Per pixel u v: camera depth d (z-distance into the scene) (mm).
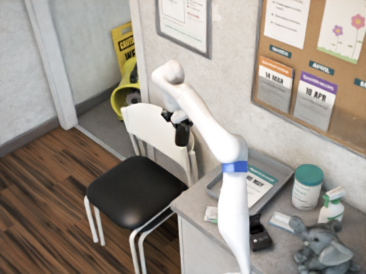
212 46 2069
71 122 3788
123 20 3831
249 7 1814
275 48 1803
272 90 1905
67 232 3031
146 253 2887
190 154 2391
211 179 2091
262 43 1837
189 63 2244
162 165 2959
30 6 3106
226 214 1392
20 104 3492
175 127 1795
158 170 2635
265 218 1920
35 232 3041
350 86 1655
